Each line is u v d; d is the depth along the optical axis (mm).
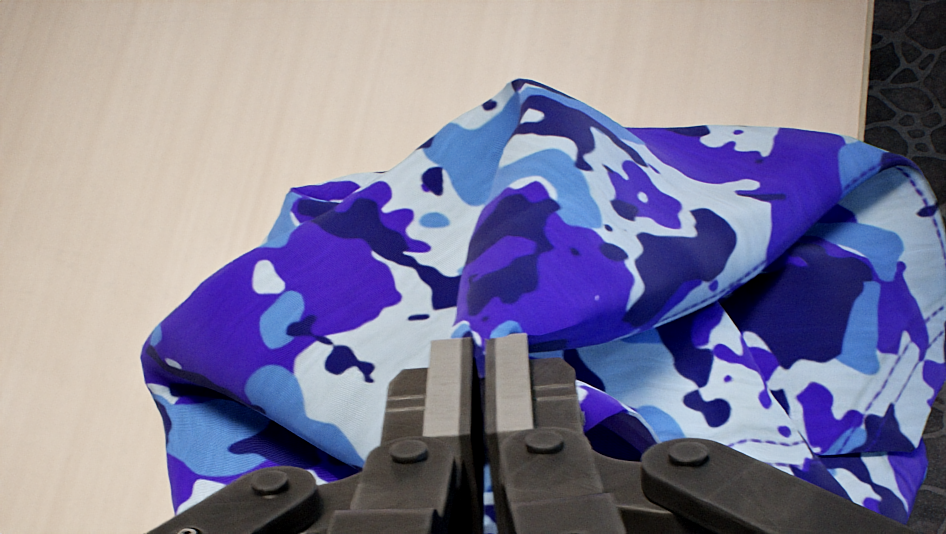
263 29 332
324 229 272
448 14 323
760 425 248
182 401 285
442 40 321
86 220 322
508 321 206
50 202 325
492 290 212
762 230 253
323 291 263
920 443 279
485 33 319
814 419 264
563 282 218
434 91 316
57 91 337
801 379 263
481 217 237
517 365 194
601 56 311
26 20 347
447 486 164
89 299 313
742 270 251
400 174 276
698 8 310
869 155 274
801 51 301
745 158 271
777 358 263
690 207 249
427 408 185
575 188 233
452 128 277
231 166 319
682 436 245
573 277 219
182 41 335
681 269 235
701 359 250
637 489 167
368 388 254
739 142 276
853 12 302
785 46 303
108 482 296
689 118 301
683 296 239
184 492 273
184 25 337
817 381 263
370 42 324
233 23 334
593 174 238
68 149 330
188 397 285
